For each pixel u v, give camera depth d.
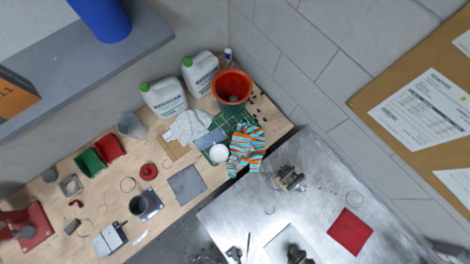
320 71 0.760
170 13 0.817
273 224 0.958
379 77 0.574
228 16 1.037
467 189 0.566
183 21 0.889
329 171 1.025
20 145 0.852
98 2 0.488
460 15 0.372
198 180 1.032
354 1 0.516
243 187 1.007
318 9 0.610
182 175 1.027
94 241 0.902
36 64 0.580
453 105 0.470
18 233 0.877
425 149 0.597
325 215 0.967
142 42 0.599
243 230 0.952
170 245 1.771
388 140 0.686
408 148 0.640
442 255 0.768
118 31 0.574
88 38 0.604
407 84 0.524
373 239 0.936
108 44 0.598
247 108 1.146
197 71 0.947
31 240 0.947
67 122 0.915
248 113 1.135
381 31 0.508
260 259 0.918
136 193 1.022
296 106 1.049
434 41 0.428
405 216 0.880
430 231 0.812
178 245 1.770
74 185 1.035
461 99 0.446
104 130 1.124
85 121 0.980
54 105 0.544
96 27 0.542
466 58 0.403
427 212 0.761
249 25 0.942
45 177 1.021
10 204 1.012
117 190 1.027
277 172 0.962
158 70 1.029
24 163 0.942
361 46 0.573
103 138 1.050
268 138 1.097
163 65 1.024
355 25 0.551
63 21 0.608
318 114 0.937
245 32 1.005
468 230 0.661
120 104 1.045
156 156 1.074
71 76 0.569
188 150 1.077
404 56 0.491
